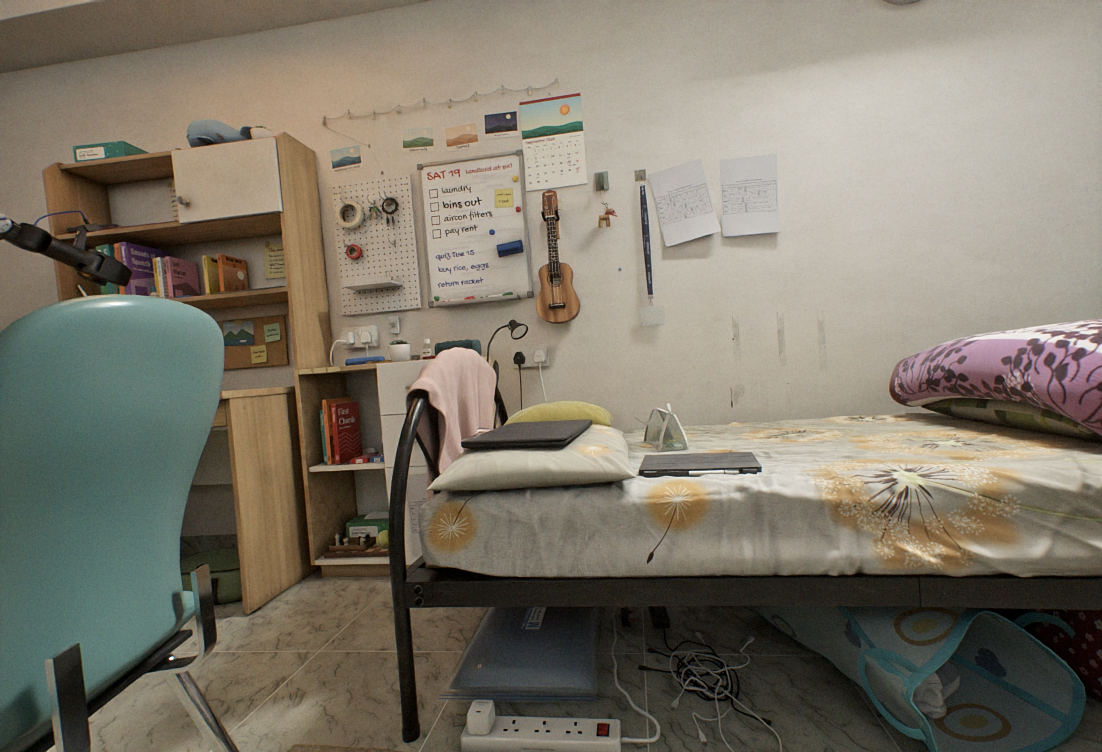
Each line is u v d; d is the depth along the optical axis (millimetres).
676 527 938
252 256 2174
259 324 2178
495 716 997
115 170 2123
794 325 1870
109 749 1060
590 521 958
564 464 976
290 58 2129
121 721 1147
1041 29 1721
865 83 1804
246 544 1611
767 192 1865
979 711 961
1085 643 967
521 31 1980
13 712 438
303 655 1345
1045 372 1062
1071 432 1086
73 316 434
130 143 2256
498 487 991
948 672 987
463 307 2059
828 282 1847
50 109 2307
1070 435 1116
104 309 456
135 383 493
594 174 1959
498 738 937
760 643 1234
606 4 1928
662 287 1937
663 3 1897
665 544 929
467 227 2034
